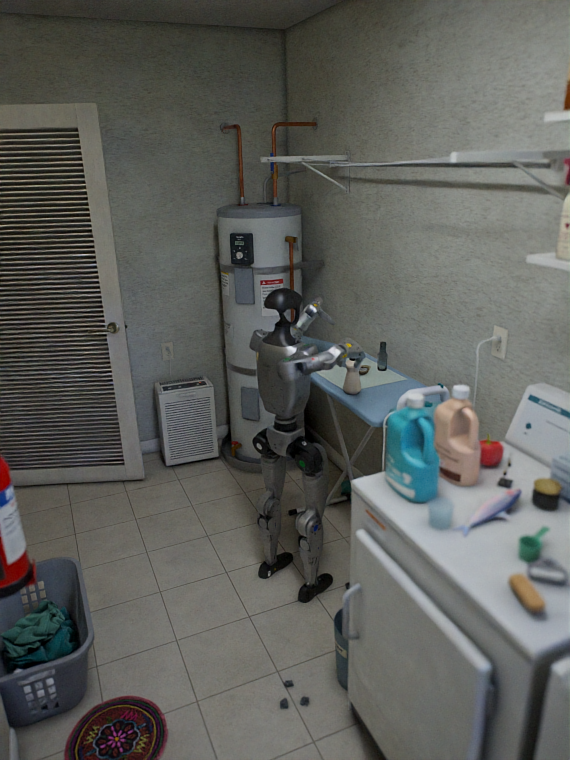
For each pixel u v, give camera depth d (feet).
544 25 5.769
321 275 11.142
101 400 10.775
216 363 12.505
